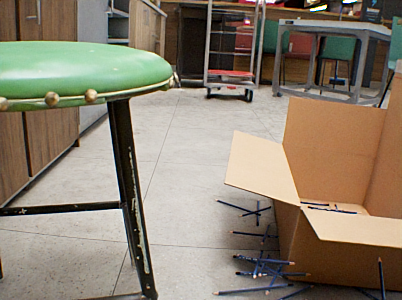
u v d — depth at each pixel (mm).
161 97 2926
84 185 1149
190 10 3273
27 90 250
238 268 766
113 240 847
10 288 640
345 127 1025
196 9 3274
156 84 351
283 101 3107
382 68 5144
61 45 335
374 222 597
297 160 1087
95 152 1480
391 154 920
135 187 371
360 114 1004
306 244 681
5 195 904
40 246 792
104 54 318
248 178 726
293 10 4878
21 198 1021
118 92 301
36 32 1016
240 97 3163
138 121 2060
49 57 277
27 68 256
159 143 1655
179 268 756
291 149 1079
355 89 2647
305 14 4909
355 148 1041
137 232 385
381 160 988
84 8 1434
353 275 687
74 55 294
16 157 961
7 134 900
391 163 913
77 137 1510
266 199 1123
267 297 674
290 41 4987
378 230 551
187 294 675
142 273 401
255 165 818
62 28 1223
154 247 830
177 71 3827
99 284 684
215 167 1385
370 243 485
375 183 1011
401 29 1982
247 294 682
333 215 625
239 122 2175
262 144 1015
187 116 2258
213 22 3621
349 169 1066
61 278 689
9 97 245
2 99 238
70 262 745
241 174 737
